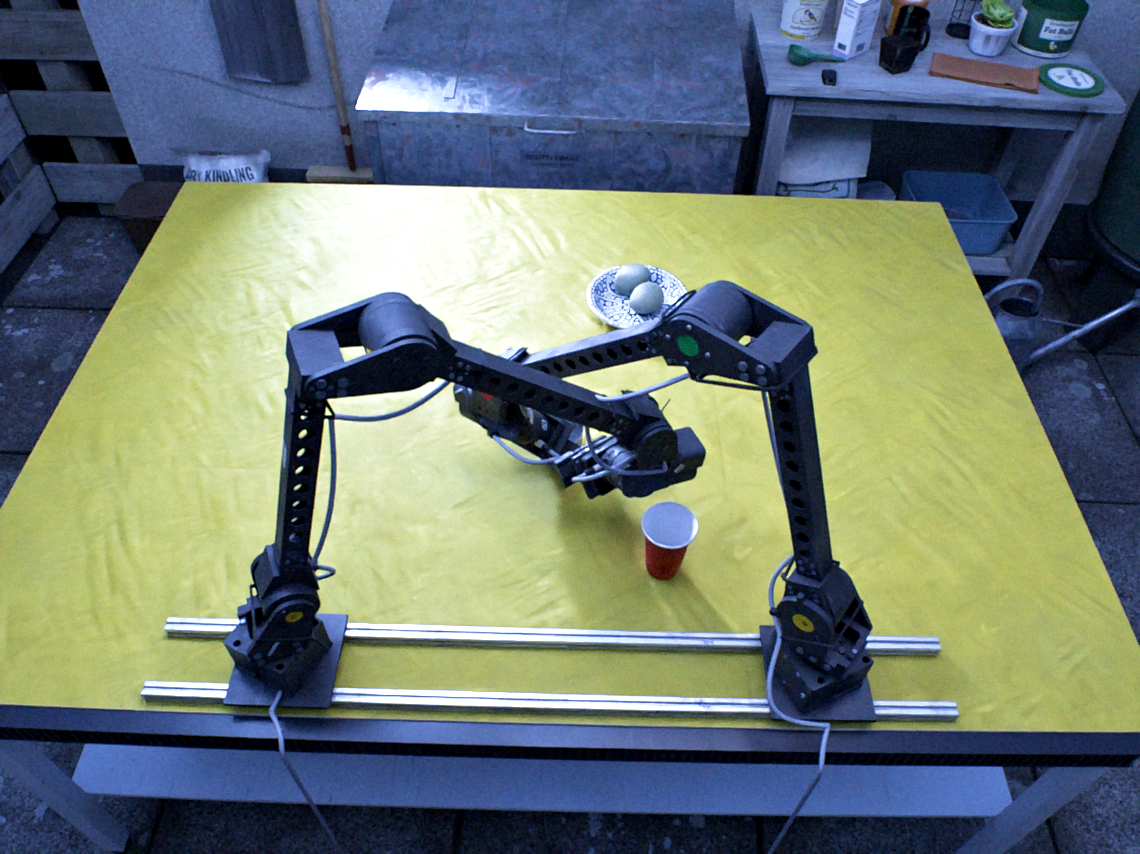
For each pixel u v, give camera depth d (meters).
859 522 1.386
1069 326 2.776
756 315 0.923
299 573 1.039
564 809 1.549
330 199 1.950
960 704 1.184
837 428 1.521
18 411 2.466
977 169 2.832
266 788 1.558
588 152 2.124
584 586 1.297
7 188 2.909
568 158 2.138
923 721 1.167
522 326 1.679
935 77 2.237
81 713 1.148
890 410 1.553
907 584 1.311
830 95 2.200
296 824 1.738
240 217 1.898
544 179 2.185
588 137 2.094
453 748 1.149
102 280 2.861
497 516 1.378
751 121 2.656
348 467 1.437
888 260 1.847
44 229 3.032
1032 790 1.433
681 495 1.415
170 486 1.402
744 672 1.210
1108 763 1.168
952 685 1.202
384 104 2.053
